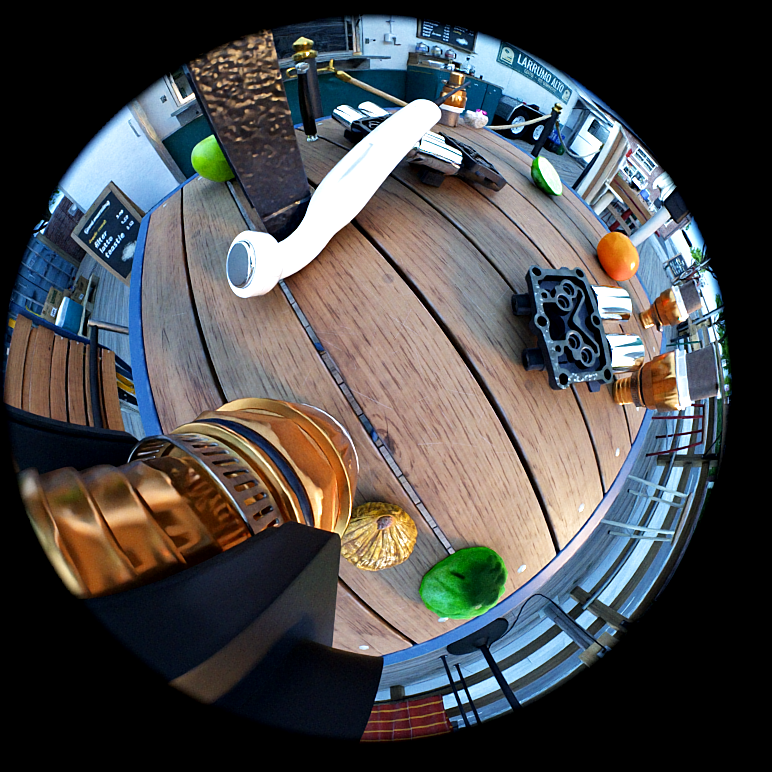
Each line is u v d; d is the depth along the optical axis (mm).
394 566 105
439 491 113
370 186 106
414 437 118
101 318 1010
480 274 134
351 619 96
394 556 93
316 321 130
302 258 121
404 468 115
